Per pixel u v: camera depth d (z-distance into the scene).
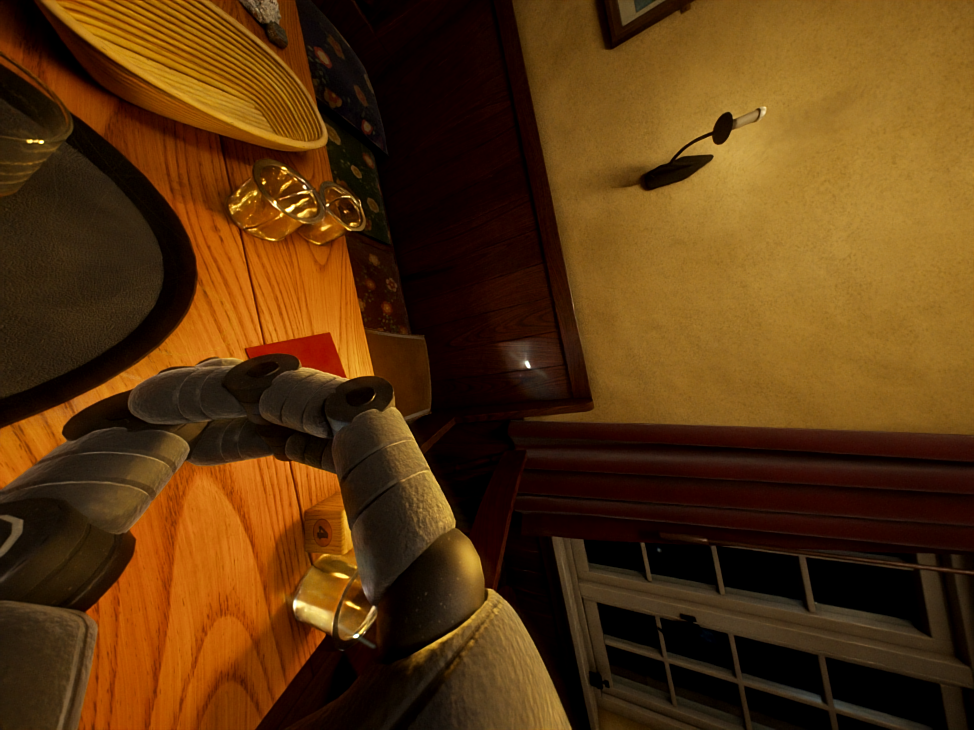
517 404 0.881
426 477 0.064
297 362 0.088
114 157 0.224
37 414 0.179
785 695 0.783
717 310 0.688
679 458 0.689
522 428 0.896
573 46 0.768
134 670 0.196
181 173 0.277
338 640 0.261
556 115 0.805
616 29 0.706
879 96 0.545
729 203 0.658
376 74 0.995
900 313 0.561
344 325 0.442
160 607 0.212
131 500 0.063
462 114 0.885
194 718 0.217
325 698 0.831
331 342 0.409
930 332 0.547
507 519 0.495
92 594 0.055
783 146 0.610
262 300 0.328
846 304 0.592
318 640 0.315
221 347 0.281
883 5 0.532
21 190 0.187
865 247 0.573
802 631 0.732
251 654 0.257
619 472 0.700
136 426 0.070
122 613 0.195
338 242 0.465
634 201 0.742
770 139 0.618
